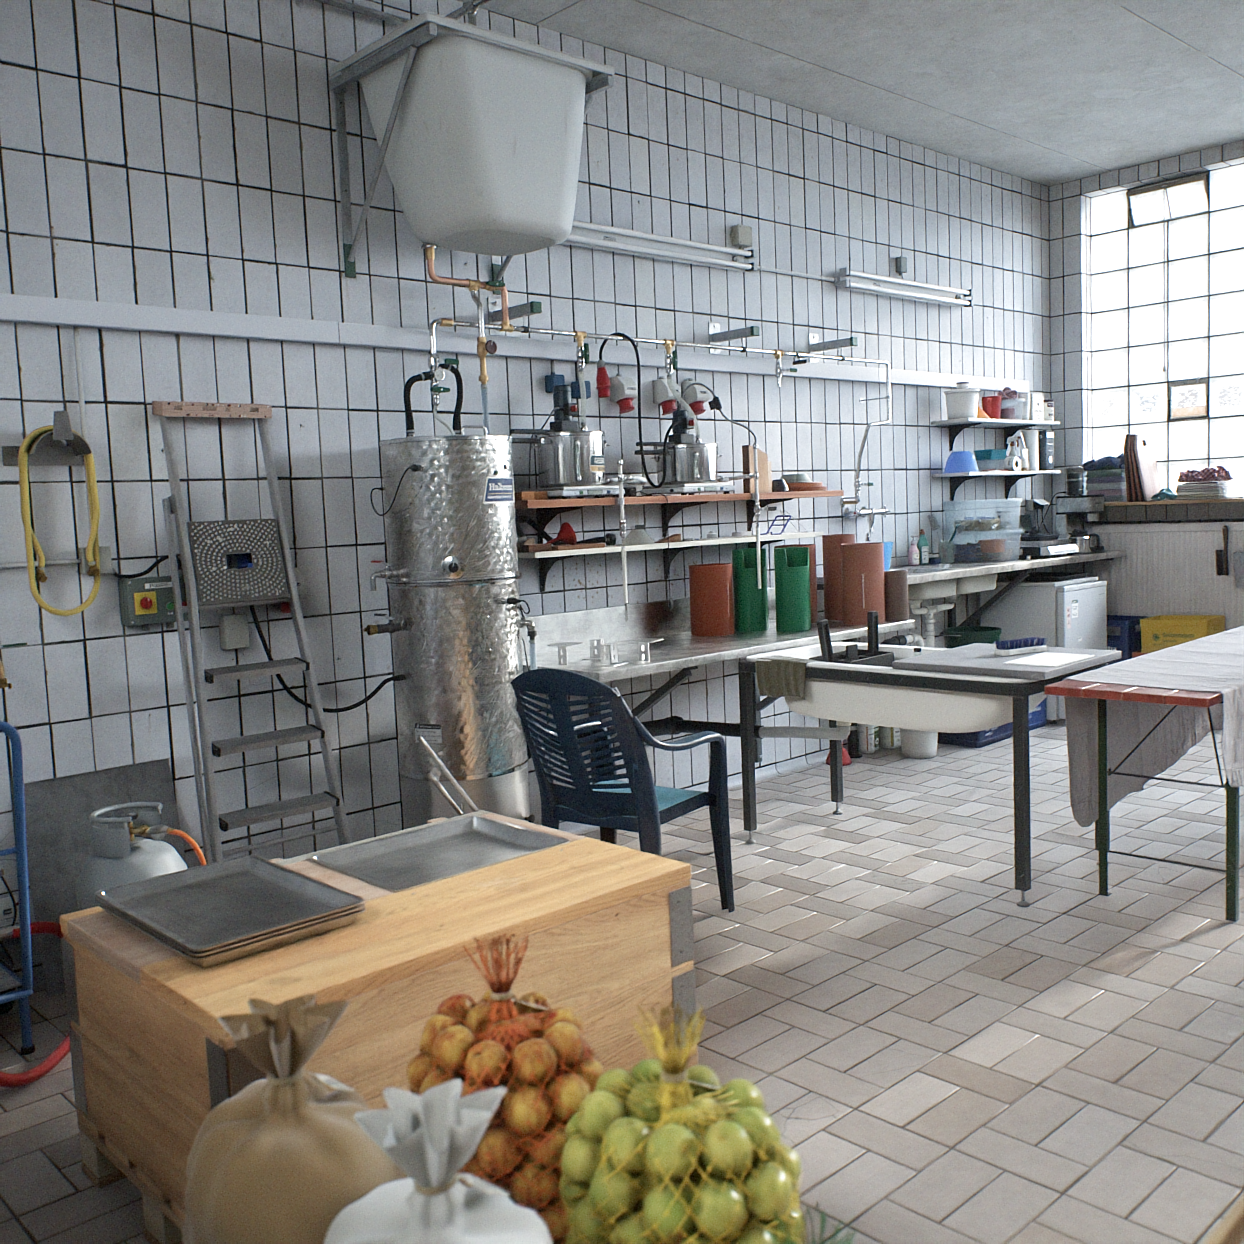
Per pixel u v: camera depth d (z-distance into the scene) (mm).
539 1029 1935
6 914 3624
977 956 3605
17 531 3642
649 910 2645
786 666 4662
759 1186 1551
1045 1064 2908
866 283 6478
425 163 4099
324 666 4372
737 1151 1541
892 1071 2905
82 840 3755
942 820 5132
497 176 4110
